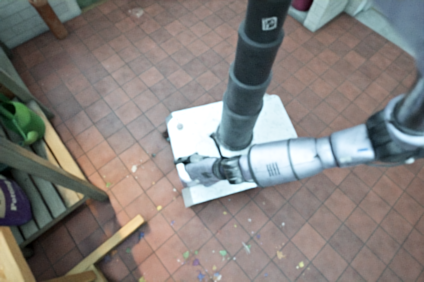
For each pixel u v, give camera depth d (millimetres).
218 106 1447
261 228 1319
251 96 802
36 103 1377
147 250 1255
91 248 1250
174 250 1259
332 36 1976
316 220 1344
